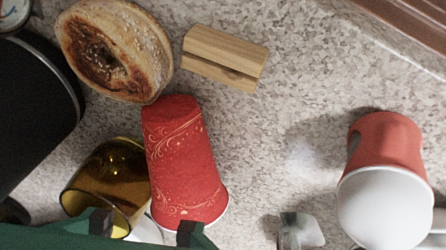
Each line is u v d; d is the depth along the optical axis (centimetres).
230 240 47.6
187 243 20.4
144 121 30.5
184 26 28.7
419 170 24.0
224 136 35.3
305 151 33.3
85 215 20.7
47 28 33.3
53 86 32.4
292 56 27.4
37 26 33.5
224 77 27.6
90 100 38.0
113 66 29.6
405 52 25.0
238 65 26.5
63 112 33.6
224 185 38.5
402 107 27.3
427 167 30.2
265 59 26.6
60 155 47.0
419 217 22.0
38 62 31.9
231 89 31.3
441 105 26.3
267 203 40.0
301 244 43.0
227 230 46.2
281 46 27.2
